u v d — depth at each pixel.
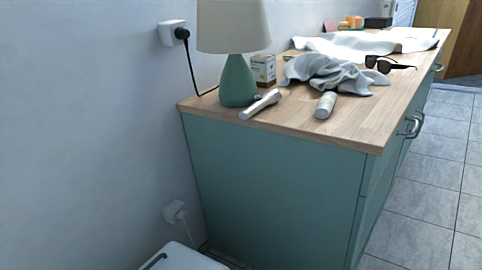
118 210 0.915
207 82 1.083
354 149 0.727
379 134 0.734
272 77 1.051
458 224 1.473
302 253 1.083
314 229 0.977
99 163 0.815
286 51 1.482
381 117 0.812
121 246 0.968
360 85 0.951
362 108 0.867
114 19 0.734
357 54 1.357
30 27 0.598
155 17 0.828
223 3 0.721
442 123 2.365
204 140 1.017
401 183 1.763
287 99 0.955
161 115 0.948
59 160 0.723
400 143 1.297
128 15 0.761
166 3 0.844
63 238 0.790
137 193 0.959
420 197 1.652
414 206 1.595
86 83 0.723
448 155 1.984
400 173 1.845
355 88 0.954
